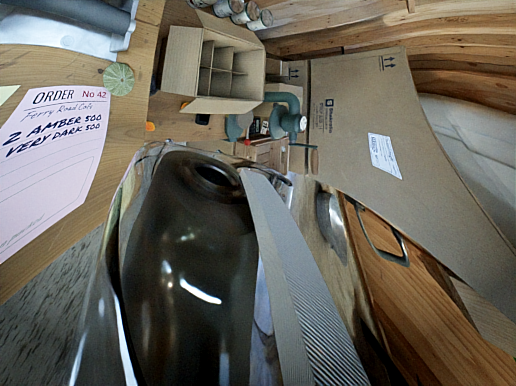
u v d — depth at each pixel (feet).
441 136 5.564
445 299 7.240
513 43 4.775
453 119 5.518
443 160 2.650
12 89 0.740
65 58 0.866
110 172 0.883
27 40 0.772
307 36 6.099
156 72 2.130
